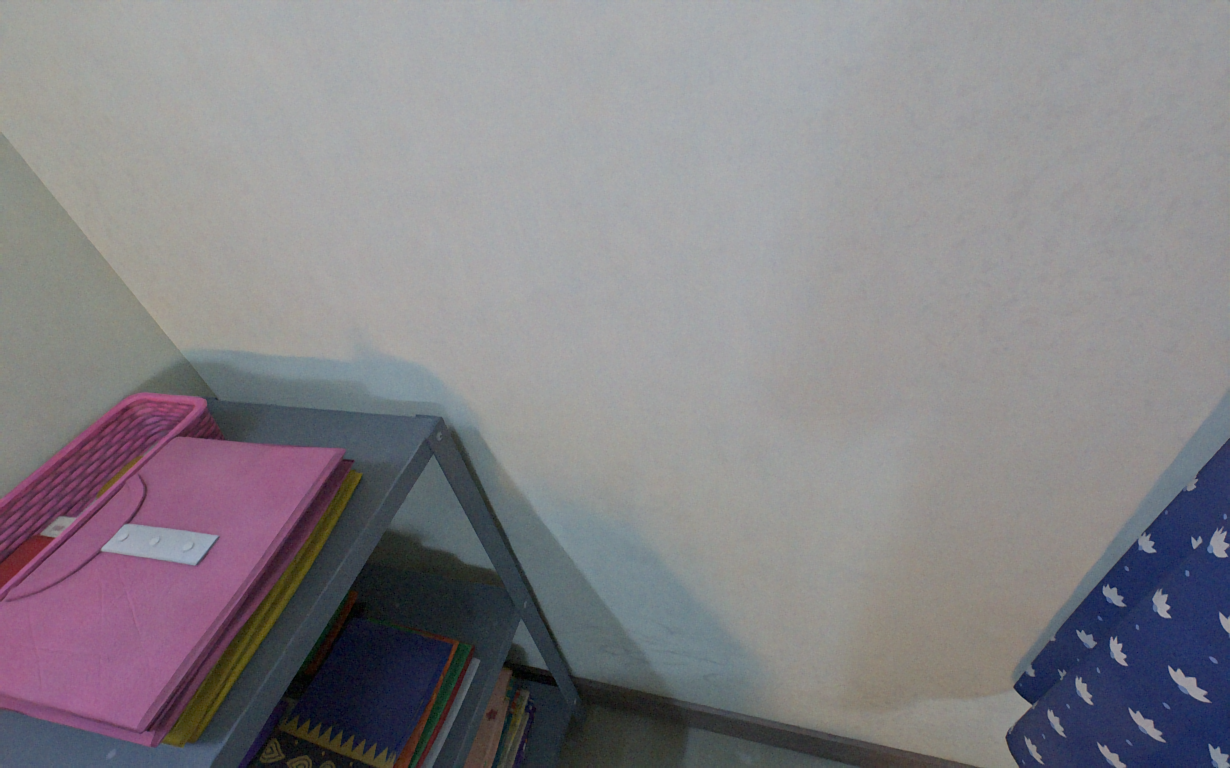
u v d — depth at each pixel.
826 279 0.464
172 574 0.475
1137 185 0.365
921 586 0.694
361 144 0.495
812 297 0.478
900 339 0.482
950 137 0.375
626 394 0.611
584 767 1.161
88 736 0.455
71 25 0.494
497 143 0.462
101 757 0.441
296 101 0.485
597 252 0.504
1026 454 0.525
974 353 0.472
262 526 0.499
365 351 0.679
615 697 1.185
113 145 0.571
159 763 0.430
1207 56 0.317
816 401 0.549
